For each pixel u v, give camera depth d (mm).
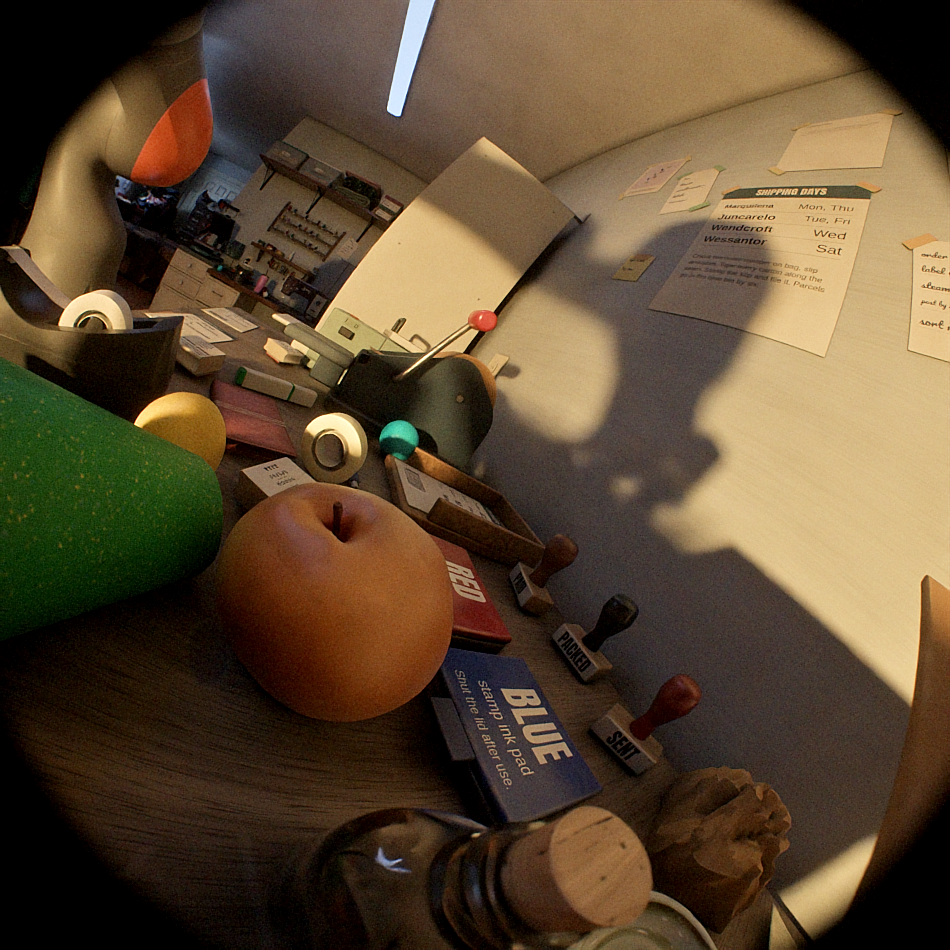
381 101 1209
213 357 237
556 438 505
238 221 1798
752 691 176
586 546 384
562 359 580
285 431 259
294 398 355
